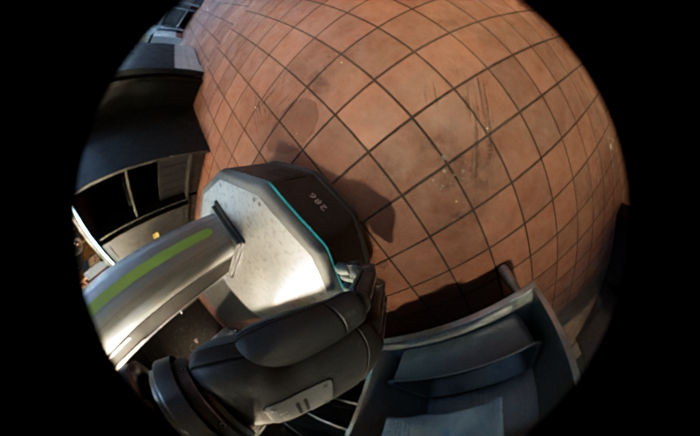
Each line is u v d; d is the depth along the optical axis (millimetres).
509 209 319
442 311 517
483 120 269
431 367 289
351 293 88
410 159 377
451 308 499
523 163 259
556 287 283
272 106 430
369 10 202
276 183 260
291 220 240
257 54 350
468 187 349
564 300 259
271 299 369
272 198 237
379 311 108
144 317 78
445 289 478
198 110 557
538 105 163
